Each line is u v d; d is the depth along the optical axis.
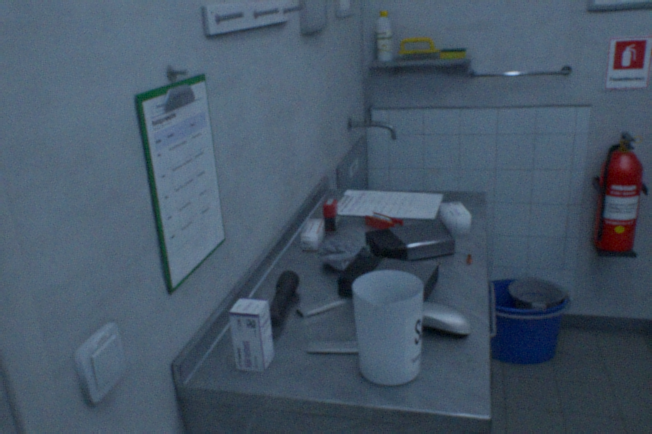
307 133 1.706
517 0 2.286
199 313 1.060
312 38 1.730
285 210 1.527
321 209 1.729
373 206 1.713
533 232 2.579
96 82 0.755
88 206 0.747
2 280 0.596
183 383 0.970
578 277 2.608
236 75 1.193
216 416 0.987
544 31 2.301
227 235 1.171
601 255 2.374
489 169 2.530
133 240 0.848
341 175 2.100
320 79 1.830
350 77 2.261
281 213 1.496
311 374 0.976
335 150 2.053
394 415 0.889
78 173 0.726
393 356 0.912
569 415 2.167
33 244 0.655
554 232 2.557
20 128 0.632
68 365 0.718
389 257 1.341
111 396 0.806
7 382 0.619
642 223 2.464
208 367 1.012
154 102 0.877
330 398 0.915
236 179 1.208
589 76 2.319
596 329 2.668
